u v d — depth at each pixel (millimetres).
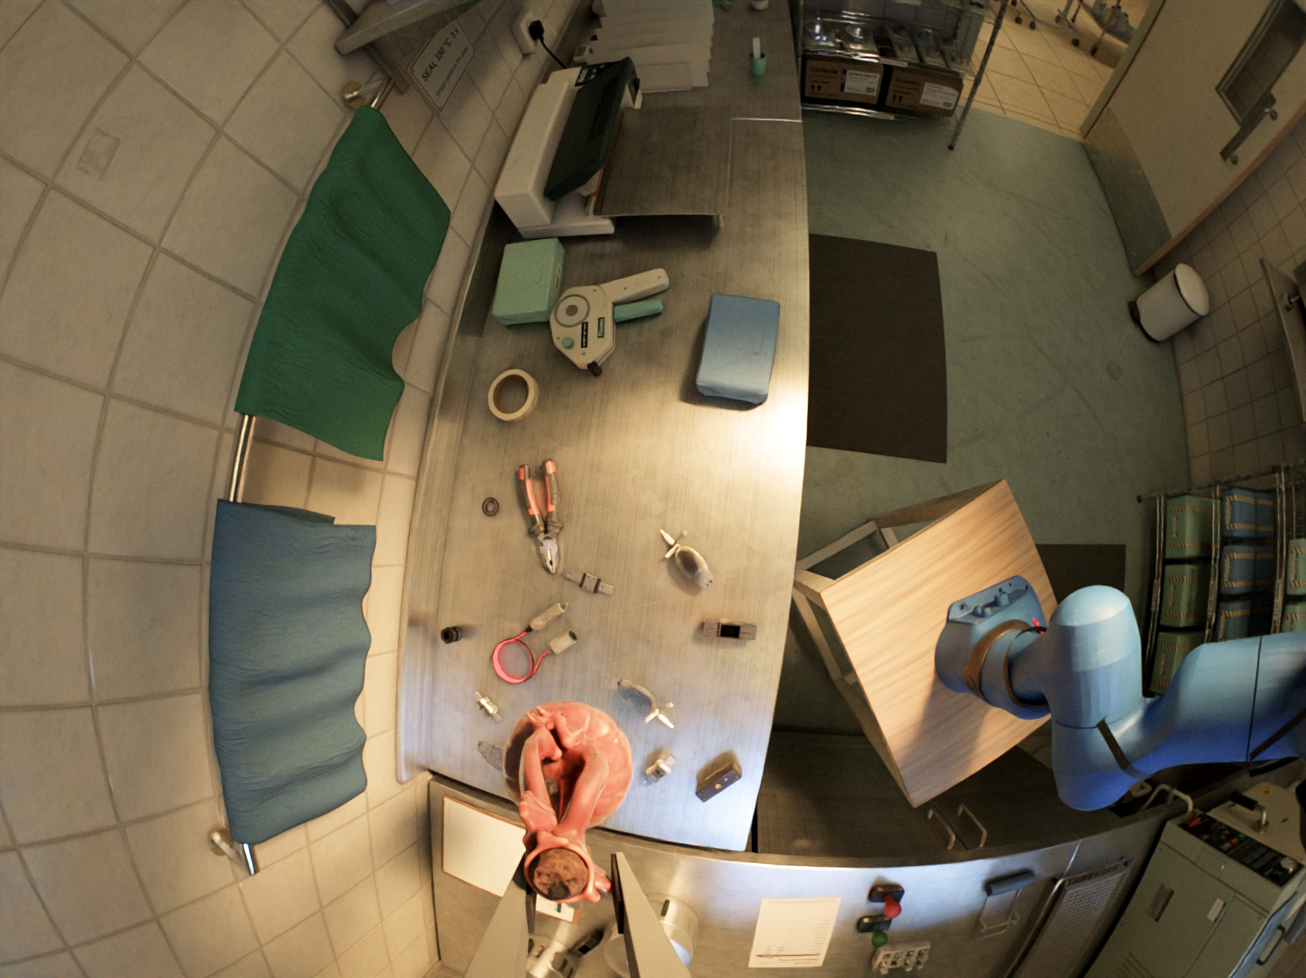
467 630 794
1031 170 1590
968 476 1477
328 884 459
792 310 780
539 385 847
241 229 363
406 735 701
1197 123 645
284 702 387
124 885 137
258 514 369
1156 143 957
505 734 748
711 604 724
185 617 336
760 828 782
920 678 638
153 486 304
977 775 920
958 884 529
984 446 1479
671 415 789
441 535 819
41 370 163
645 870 655
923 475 1514
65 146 116
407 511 749
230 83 269
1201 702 166
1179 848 310
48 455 179
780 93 875
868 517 1531
